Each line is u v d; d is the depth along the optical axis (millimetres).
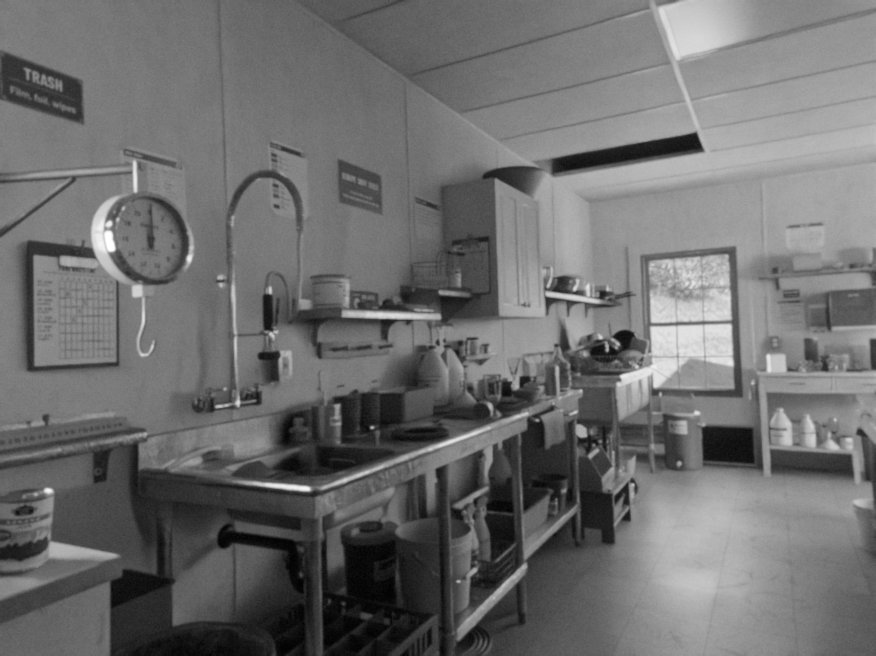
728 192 5811
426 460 1925
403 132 3174
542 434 2919
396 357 3027
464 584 2240
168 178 1917
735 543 3606
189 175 1987
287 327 2354
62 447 1475
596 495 3692
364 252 2823
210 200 2056
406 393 2619
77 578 955
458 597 2218
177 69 1968
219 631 1466
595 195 6100
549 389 3353
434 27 2718
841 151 4926
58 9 1654
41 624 936
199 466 1832
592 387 4368
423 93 3370
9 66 1540
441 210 3511
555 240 5378
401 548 2240
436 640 2000
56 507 1591
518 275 3653
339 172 2679
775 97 3712
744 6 2669
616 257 6292
